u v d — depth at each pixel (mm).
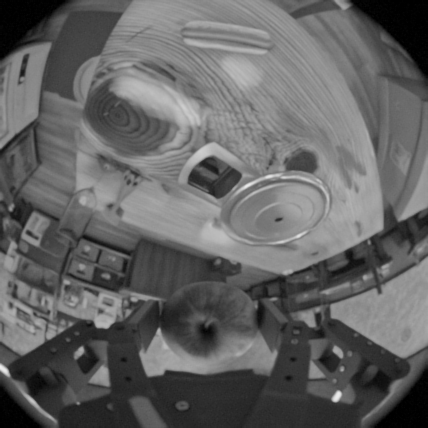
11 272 1103
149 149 316
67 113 704
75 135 873
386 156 695
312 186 378
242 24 108
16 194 735
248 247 665
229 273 2657
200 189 412
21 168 732
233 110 245
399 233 1549
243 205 448
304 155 305
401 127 372
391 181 734
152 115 253
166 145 309
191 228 561
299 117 236
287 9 206
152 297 1807
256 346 3343
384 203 1272
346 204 415
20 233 1299
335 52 343
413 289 955
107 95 204
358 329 1648
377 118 573
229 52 156
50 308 1449
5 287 1043
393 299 1283
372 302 1659
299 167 333
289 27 94
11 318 889
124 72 173
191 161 339
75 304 1663
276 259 771
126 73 176
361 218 467
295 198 414
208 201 443
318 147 281
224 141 300
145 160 339
